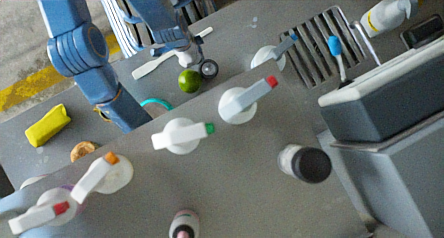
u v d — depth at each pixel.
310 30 1.571
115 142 1.048
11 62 2.435
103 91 1.061
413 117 0.865
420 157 0.803
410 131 0.852
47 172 1.537
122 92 1.097
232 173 1.054
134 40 2.147
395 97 0.865
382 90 0.866
